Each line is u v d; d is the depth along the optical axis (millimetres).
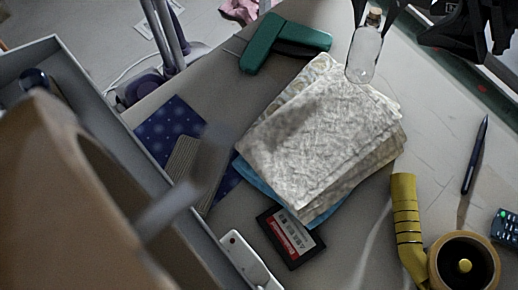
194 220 476
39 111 97
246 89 856
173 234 166
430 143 810
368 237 760
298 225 755
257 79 862
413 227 722
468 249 722
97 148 143
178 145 795
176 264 166
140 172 495
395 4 570
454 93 840
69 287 78
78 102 525
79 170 89
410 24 891
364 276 740
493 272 686
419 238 720
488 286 677
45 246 80
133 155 502
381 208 775
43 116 96
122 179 156
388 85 850
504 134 812
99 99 525
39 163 87
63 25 1805
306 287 737
